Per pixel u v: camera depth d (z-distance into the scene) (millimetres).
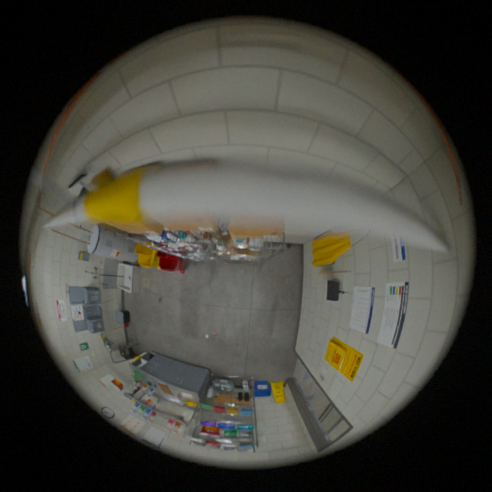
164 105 259
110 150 364
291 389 1374
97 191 64
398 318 368
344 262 1178
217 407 851
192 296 2246
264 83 217
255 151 577
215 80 199
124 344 1630
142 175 64
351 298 963
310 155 544
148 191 64
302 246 2443
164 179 63
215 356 1940
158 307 2151
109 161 442
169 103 257
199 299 2237
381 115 149
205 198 67
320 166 603
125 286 2140
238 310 2205
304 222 79
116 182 65
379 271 679
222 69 154
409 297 335
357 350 623
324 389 690
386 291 562
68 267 687
